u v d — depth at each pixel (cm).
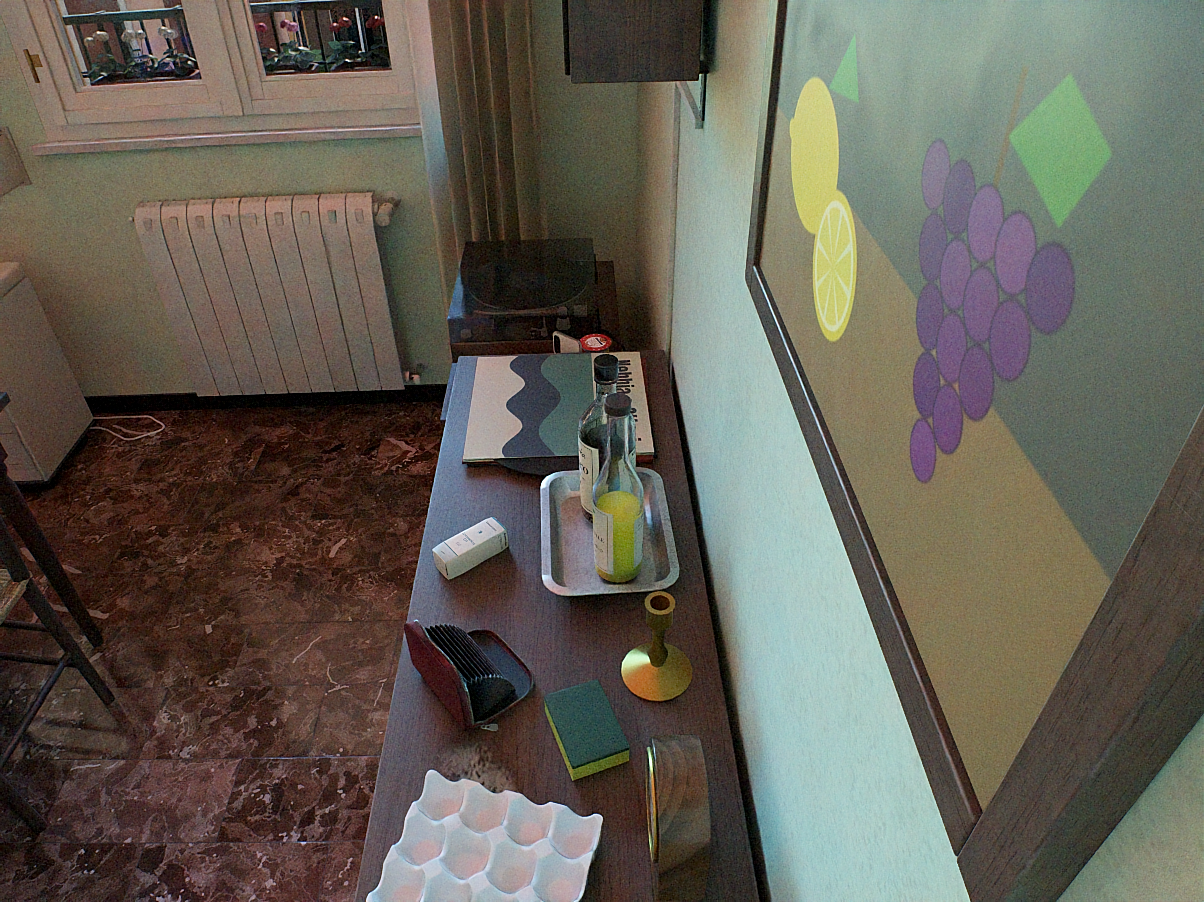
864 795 52.2
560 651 105.6
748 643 91.2
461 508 127.5
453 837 83.2
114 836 168.6
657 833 74.9
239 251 244.5
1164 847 23.7
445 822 83.7
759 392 81.4
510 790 90.4
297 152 239.1
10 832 168.8
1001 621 30.2
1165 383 20.9
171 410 293.1
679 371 151.0
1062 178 25.2
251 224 239.7
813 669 64.1
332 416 288.7
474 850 84.1
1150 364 21.5
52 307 266.9
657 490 125.6
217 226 239.8
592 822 84.5
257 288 252.4
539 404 146.3
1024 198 27.5
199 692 197.8
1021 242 27.9
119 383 286.5
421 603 112.3
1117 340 22.8
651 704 99.1
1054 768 25.7
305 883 161.4
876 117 41.2
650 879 82.5
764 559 81.4
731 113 90.7
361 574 228.6
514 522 124.8
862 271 44.4
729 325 97.0
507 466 133.1
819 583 61.8
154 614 217.5
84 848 166.4
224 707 194.4
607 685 101.4
